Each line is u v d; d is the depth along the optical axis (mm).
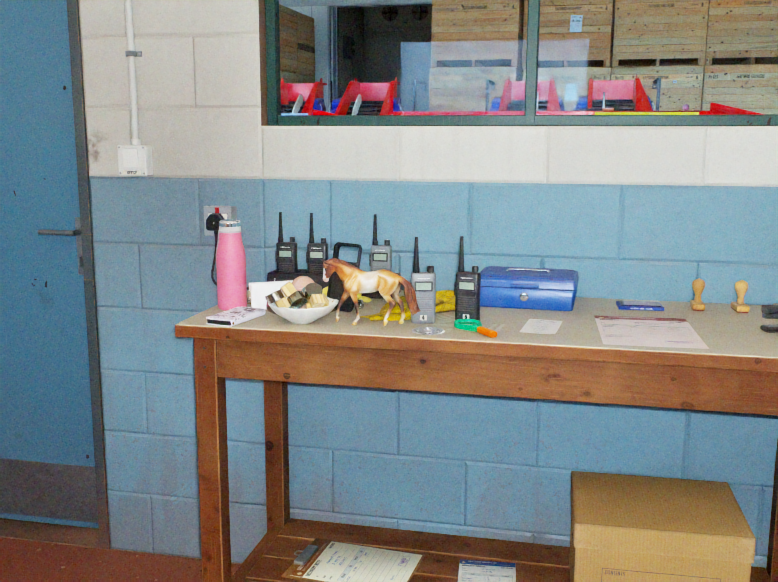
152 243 2610
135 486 2767
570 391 1856
